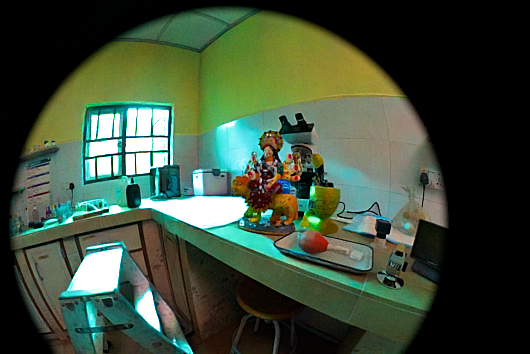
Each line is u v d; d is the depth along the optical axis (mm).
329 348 783
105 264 524
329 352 751
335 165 754
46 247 598
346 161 699
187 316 1059
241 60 998
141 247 1049
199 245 555
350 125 617
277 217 475
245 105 1128
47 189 837
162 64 1178
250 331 1061
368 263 236
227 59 1103
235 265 424
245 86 1069
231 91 1194
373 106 471
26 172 627
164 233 1014
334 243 354
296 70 718
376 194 608
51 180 851
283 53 716
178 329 768
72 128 866
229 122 1291
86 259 544
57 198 928
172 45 1110
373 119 503
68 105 742
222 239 446
